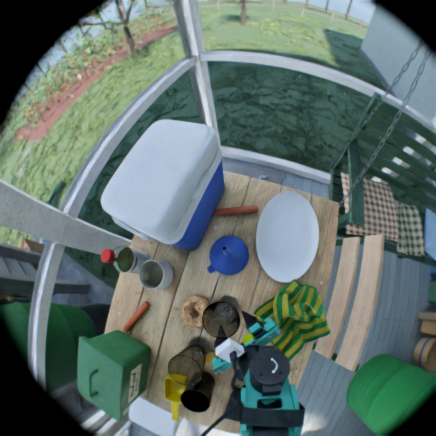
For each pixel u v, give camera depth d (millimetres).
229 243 436
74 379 416
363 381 723
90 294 1074
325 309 1038
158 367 363
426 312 846
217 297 437
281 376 158
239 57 610
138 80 2472
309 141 1741
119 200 272
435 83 1030
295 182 1369
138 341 381
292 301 407
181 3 346
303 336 389
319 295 429
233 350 228
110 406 194
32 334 211
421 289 1005
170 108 2017
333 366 885
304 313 394
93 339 281
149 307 425
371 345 907
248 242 485
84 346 245
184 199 294
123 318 410
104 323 839
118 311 416
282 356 187
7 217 154
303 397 813
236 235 492
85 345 247
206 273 458
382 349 880
